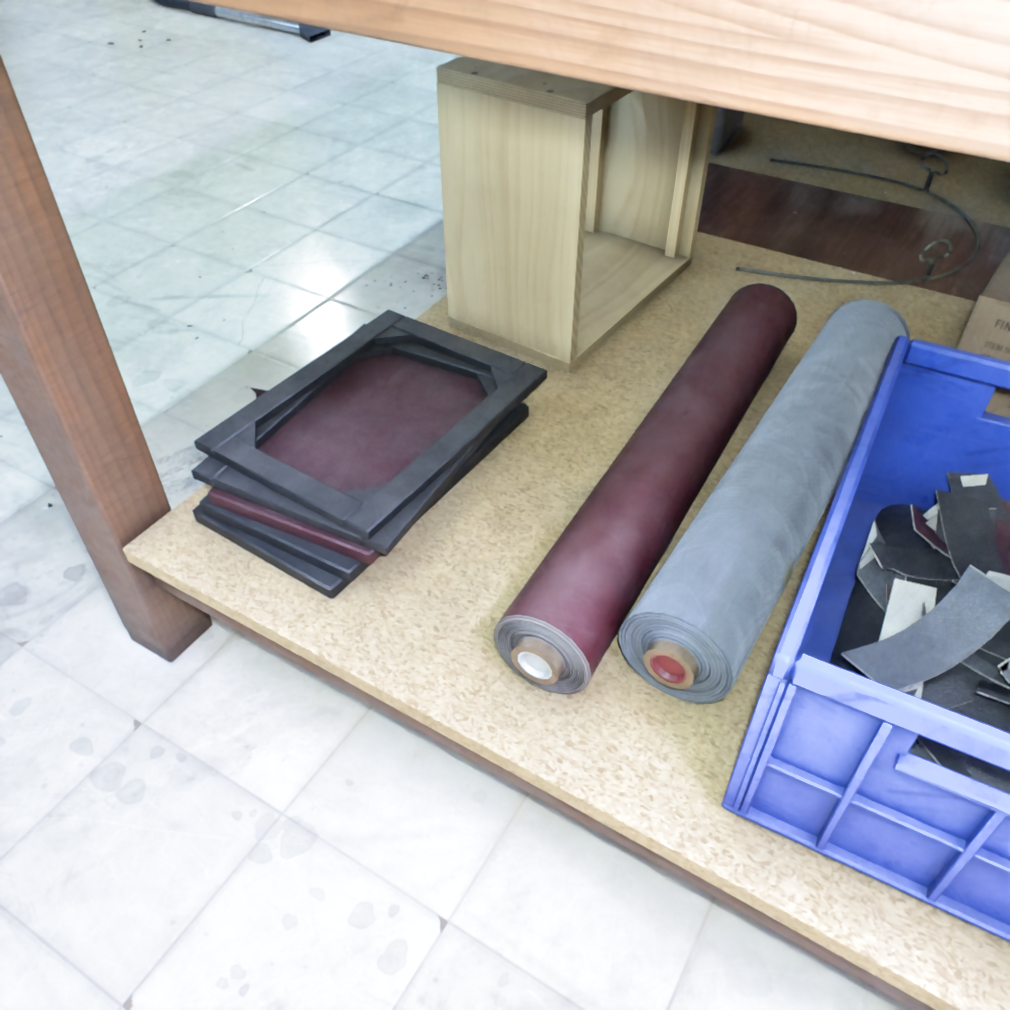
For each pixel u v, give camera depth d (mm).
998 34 258
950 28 264
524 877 821
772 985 754
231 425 886
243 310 1556
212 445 863
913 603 677
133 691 971
